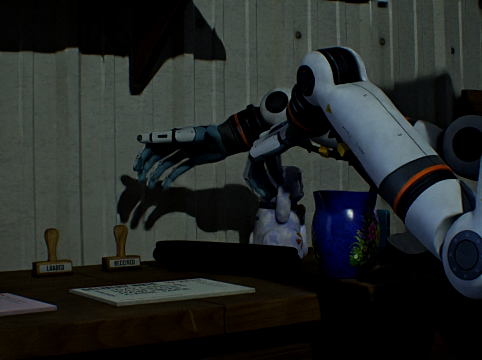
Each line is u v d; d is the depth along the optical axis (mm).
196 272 1449
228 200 1754
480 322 1434
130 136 1630
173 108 1680
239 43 1766
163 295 1167
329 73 1084
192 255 1450
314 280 1336
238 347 1182
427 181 973
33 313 1055
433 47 2082
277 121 1445
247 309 1139
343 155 1087
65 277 1390
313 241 1361
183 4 1487
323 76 1085
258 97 1793
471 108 2095
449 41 2086
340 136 1106
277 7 1809
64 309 1087
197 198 1713
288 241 1586
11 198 1499
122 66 1619
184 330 1086
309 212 1870
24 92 1506
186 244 1467
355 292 1244
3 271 1462
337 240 1327
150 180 1516
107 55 1597
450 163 1327
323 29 1888
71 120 1542
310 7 1863
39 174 1528
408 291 1304
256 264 1369
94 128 1588
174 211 1683
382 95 1064
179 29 1673
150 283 1282
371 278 1344
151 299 1140
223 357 1169
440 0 2077
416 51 2046
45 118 1534
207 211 1727
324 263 1348
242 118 1465
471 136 1305
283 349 1225
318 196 1350
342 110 1059
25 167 1509
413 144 1004
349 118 1051
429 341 1364
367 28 1943
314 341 1256
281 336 1223
